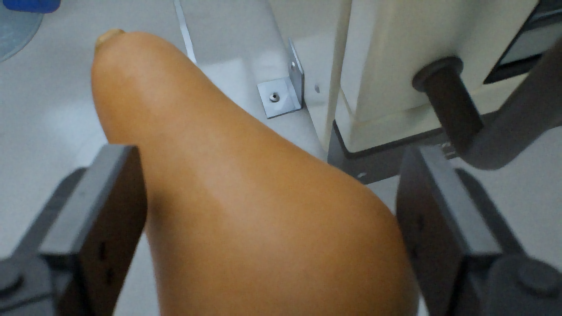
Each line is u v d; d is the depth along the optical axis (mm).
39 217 87
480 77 203
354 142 230
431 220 90
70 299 75
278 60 366
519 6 159
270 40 374
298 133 342
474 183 99
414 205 101
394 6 138
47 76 369
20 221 325
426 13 146
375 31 151
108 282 87
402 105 205
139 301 301
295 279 92
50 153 344
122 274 96
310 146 337
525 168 325
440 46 167
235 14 385
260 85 356
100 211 83
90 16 390
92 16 390
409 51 164
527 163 326
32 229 84
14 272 67
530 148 330
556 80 110
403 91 192
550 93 114
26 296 65
